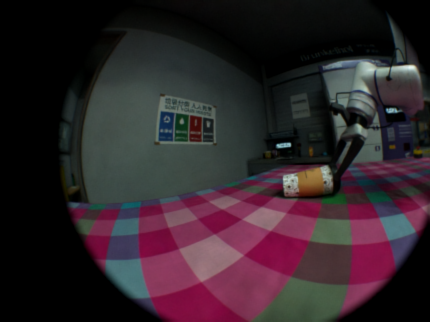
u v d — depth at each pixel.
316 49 1.261
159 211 0.180
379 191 0.141
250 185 0.434
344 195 0.208
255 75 1.851
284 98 1.801
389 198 0.092
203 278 0.054
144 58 0.454
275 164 1.235
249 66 1.720
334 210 0.163
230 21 0.907
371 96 0.142
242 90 1.517
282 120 1.853
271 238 0.131
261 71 2.043
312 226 0.138
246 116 1.549
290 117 1.751
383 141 0.530
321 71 0.906
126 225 0.083
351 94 0.198
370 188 0.180
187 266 0.065
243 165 1.430
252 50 1.612
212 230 0.153
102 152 0.276
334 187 0.208
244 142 1.478
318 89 1.408
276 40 1.331
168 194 0.690
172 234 0.119
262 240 0.128
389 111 0.439
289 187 0.262
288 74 1.669
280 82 1.793
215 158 1.105
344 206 0.162
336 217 0.138
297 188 0.253
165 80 0.679
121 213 0.105
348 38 0.755
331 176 0.218
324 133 1.333
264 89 2.015
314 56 1.320
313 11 0.544
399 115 0.342
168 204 0.227
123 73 0.335
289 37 1.218
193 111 0.928
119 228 0.063
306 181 0.245
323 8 0.412
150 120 0.614
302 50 1.437
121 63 0.279
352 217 0.117
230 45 1.340
